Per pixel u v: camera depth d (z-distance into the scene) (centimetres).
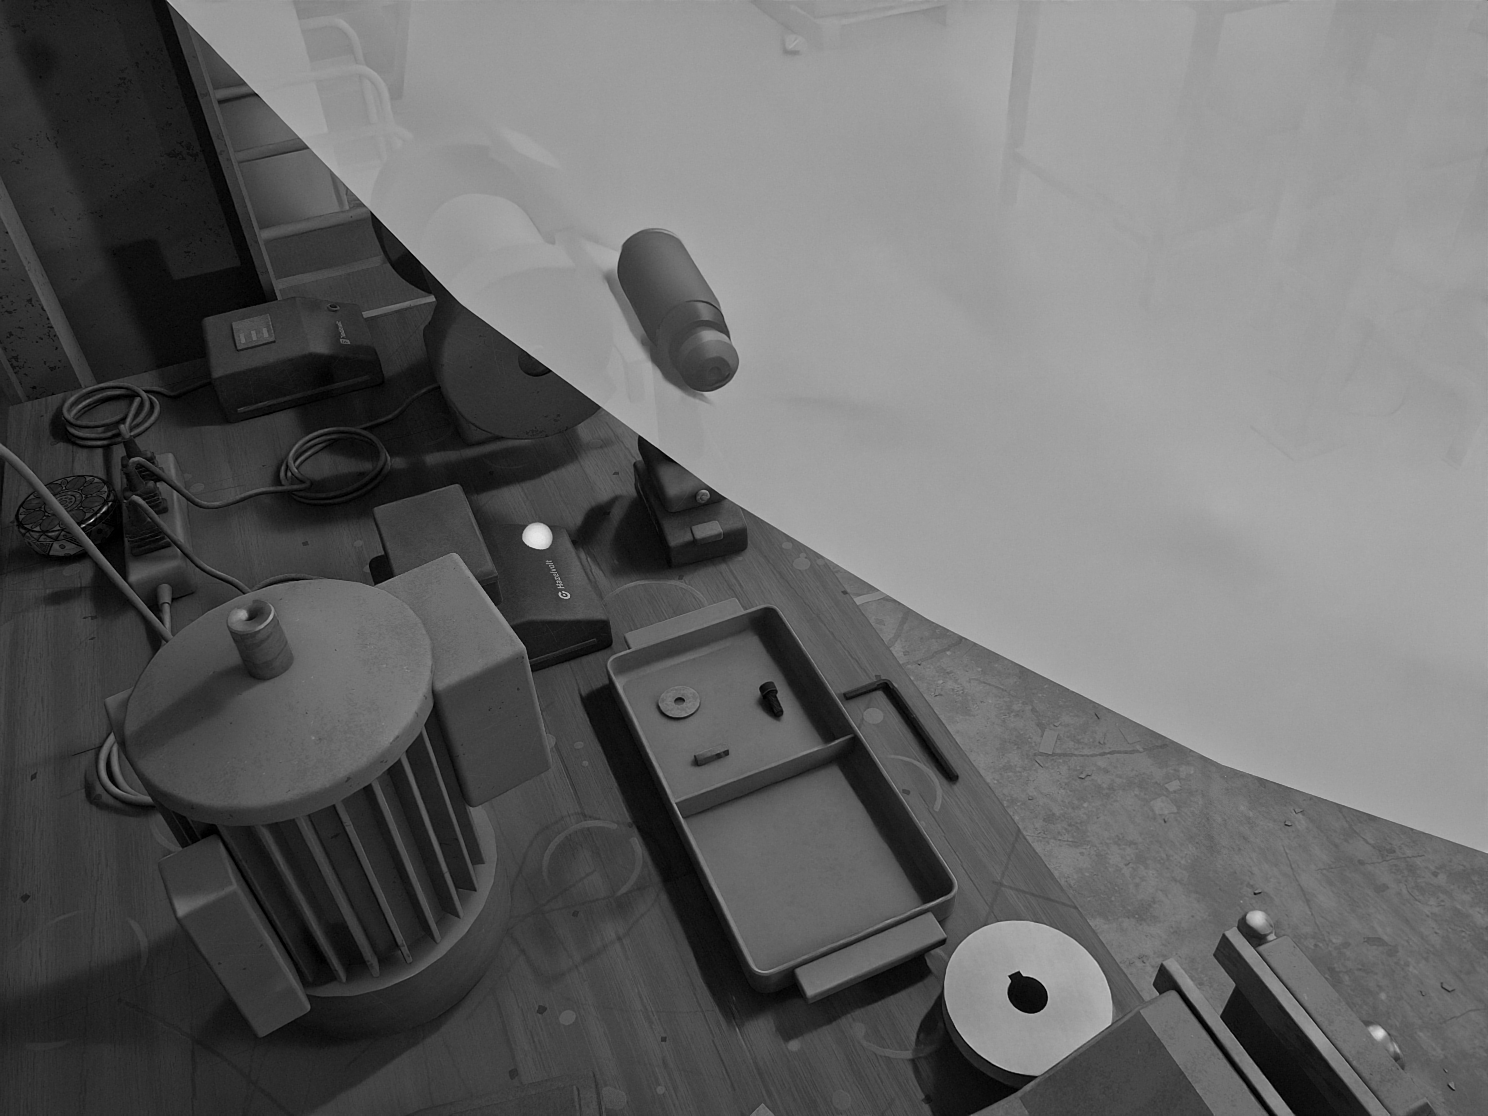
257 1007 64.0
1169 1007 58.9
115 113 129.7
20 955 80.1
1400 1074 55.8
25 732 94.9
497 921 76.6
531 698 67.9
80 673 99.5
